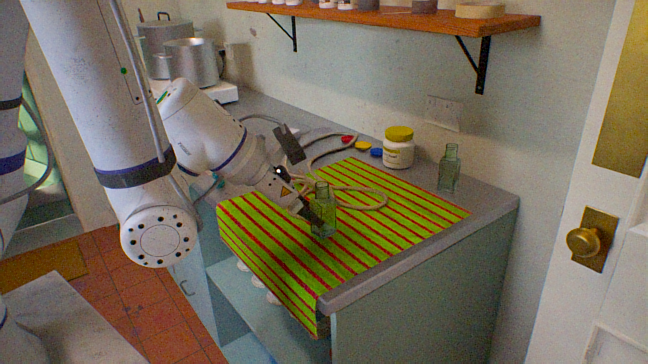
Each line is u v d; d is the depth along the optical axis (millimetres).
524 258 1079
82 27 450
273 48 1772
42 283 803
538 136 954
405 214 976
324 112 1608
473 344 1178
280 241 900
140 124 518
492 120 1037
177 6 2488
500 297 1180
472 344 1173
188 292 1830
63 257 2383
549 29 868
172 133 678
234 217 993
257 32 1841
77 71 467
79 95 481
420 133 1242
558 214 970
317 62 1550
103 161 523
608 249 740
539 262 1047
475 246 984
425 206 1005
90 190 2553
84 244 2508
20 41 578
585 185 743
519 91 959
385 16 959
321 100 1601
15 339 583
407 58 1198
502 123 1017
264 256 880
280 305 1291
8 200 611
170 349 1789
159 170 542
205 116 684
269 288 909
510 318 1173
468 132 1104
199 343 1812
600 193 726
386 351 907
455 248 931
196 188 1174
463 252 959
